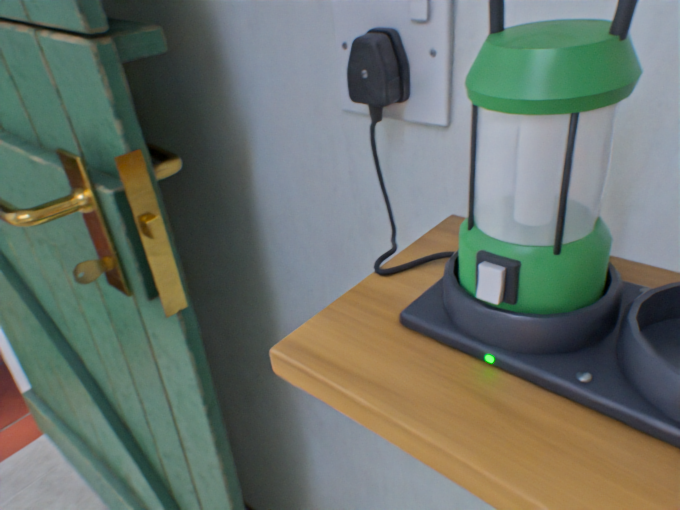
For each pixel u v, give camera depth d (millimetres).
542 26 299
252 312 868
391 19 470
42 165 597
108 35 477
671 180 396
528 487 280
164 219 544
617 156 411
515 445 300
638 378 306
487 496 293
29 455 1566
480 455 296
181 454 796
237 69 638
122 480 1147
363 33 494
